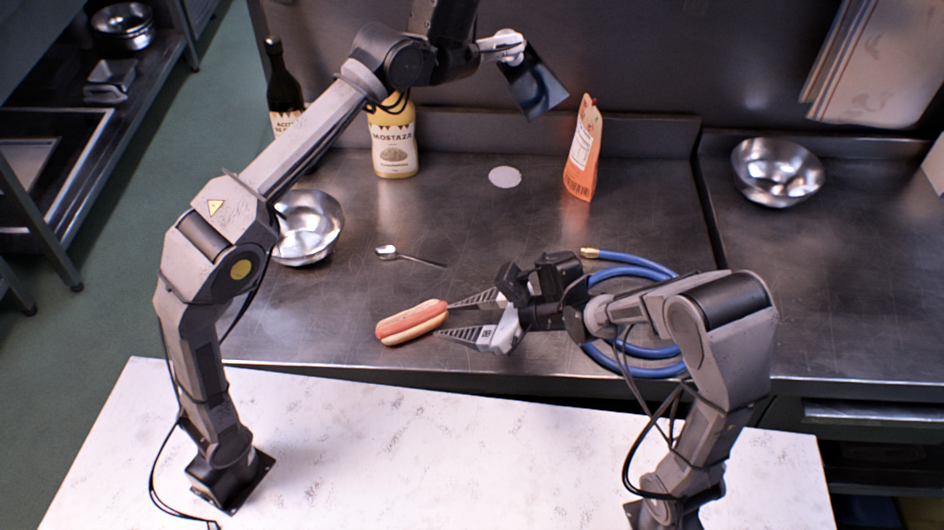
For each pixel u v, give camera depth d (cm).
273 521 92.4
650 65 132.1
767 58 129.8
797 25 124.6
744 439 100.7
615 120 138.9
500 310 118.6
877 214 132.1
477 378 111.6
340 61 134.5
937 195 135.7
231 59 328.1
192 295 68.5
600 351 111.8
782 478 96.8
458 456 98.7
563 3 123.5
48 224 226.8
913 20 112.8
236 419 83.4
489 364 111.4
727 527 92.2
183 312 69.4
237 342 114.0
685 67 132.0
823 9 122.1
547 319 97.7
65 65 273.5
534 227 132.0
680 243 129.5
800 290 119.5
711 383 64.3
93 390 208.5
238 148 284.4
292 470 97.1
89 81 269.5
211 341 74.8
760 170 138.9
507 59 97.9
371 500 94.3
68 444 196.8
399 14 126.5
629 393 112.9
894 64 118.2
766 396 66.1
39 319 226.0
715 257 130.0
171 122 295.7
